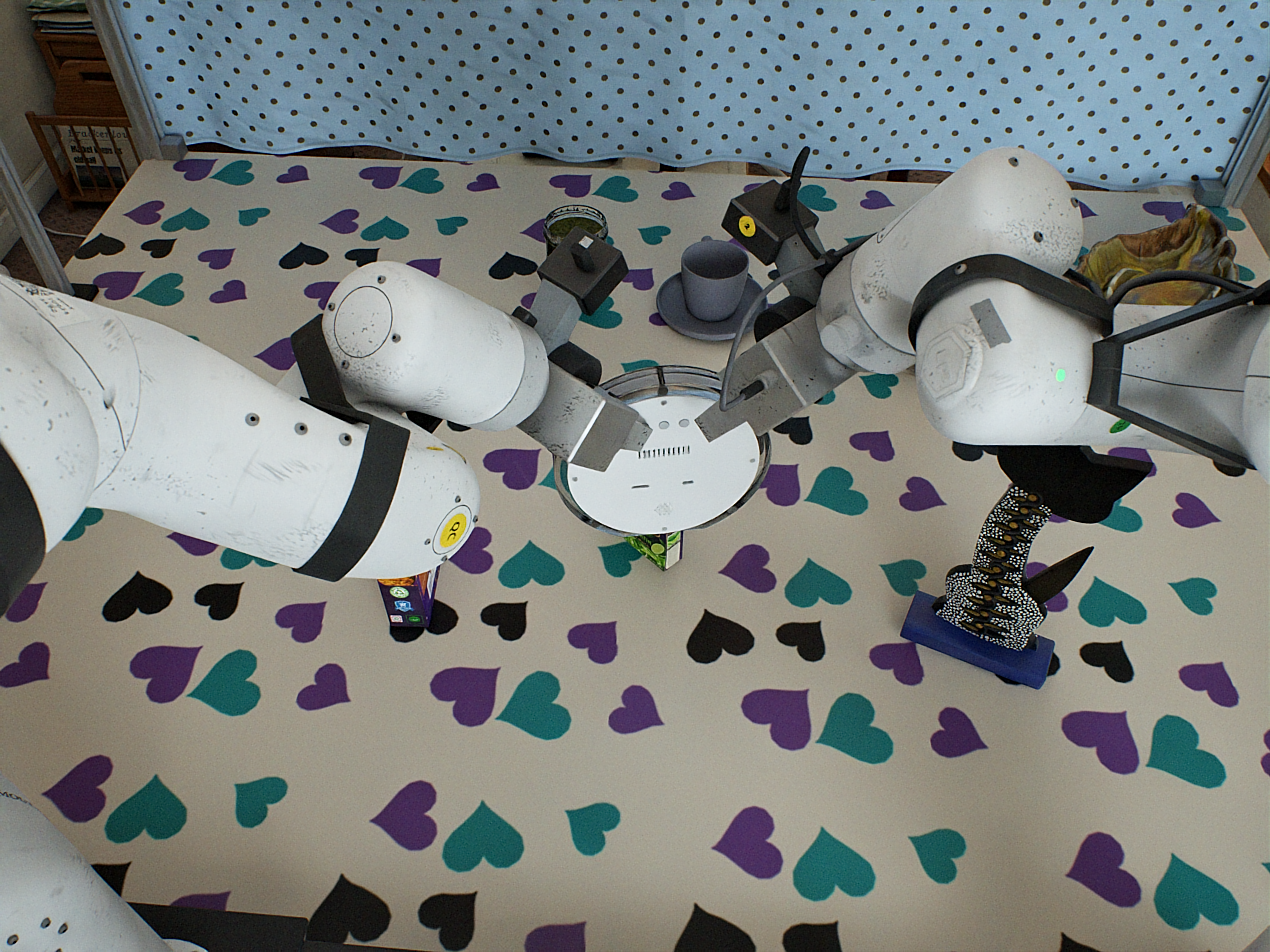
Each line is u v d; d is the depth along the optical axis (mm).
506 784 878
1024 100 1410
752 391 593
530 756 896
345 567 491
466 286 1342
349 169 1533
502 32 1424
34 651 968
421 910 807
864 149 1487
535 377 631
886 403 1194
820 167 1508
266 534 463
